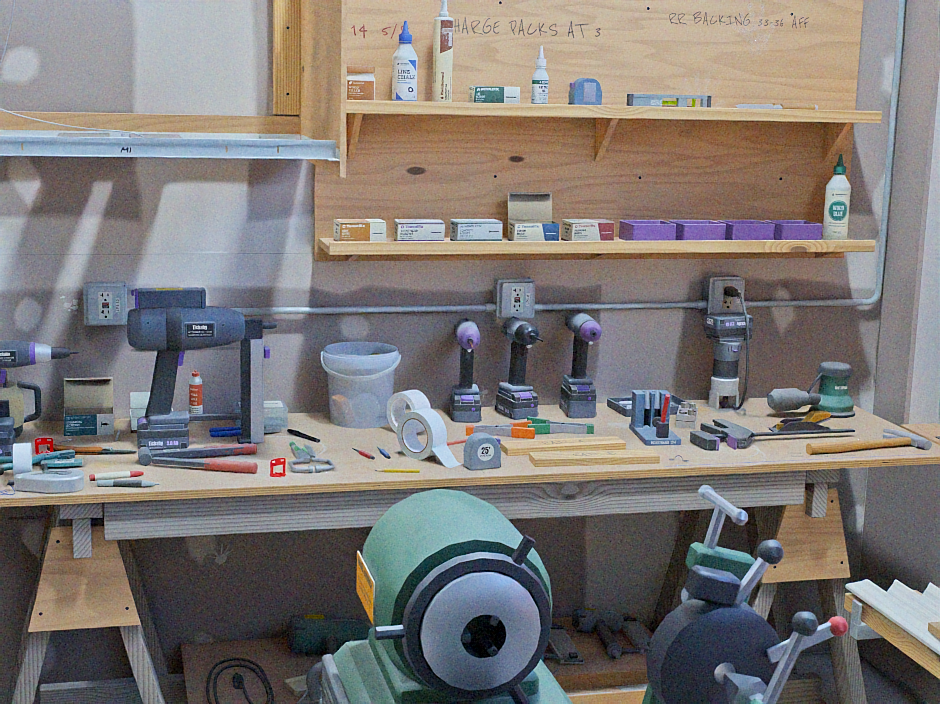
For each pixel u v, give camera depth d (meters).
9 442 3.249
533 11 3.678
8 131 3.408
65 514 3.012
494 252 3.588
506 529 1.934
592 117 3.604
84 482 3.084
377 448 3.422
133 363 3.622
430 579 1.840
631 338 3.939
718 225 3.766
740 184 3.911
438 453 3.298
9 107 3.432
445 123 3.679
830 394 3.865
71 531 3.060
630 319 3.928
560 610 4.049
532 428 3.541
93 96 3.474
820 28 3.880
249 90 3.561
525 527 3.973
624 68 3.767
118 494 3.016
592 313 3.899
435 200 3.712
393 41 3.606
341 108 2.954
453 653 1.839
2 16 3.389
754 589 3.545
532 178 3.764
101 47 3.457
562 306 3.842
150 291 3.290
